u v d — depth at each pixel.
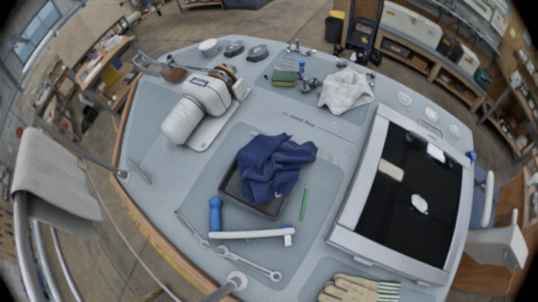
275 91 0.710
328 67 0.731
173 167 0.639
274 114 0.664
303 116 0.642
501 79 0.673
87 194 0.252
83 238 1.381
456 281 0.482
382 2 1.455
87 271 1.181
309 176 0.549
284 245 0.476
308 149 0.545
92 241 1.354
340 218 0.441
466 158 0.406
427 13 1.124
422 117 0.561
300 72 0.679
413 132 0.463
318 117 0.631
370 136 0.523
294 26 2.270
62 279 1.082
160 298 1.069
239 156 0.568
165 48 2.670
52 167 0.175
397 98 0.614
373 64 1.749
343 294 0.359
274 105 0.681
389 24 1.419
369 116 0.601
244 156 0.559
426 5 1.011
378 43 1.651
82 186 0.251
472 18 0.579
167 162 0.653
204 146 0.638
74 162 0.297
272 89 0.717
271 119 0.657
